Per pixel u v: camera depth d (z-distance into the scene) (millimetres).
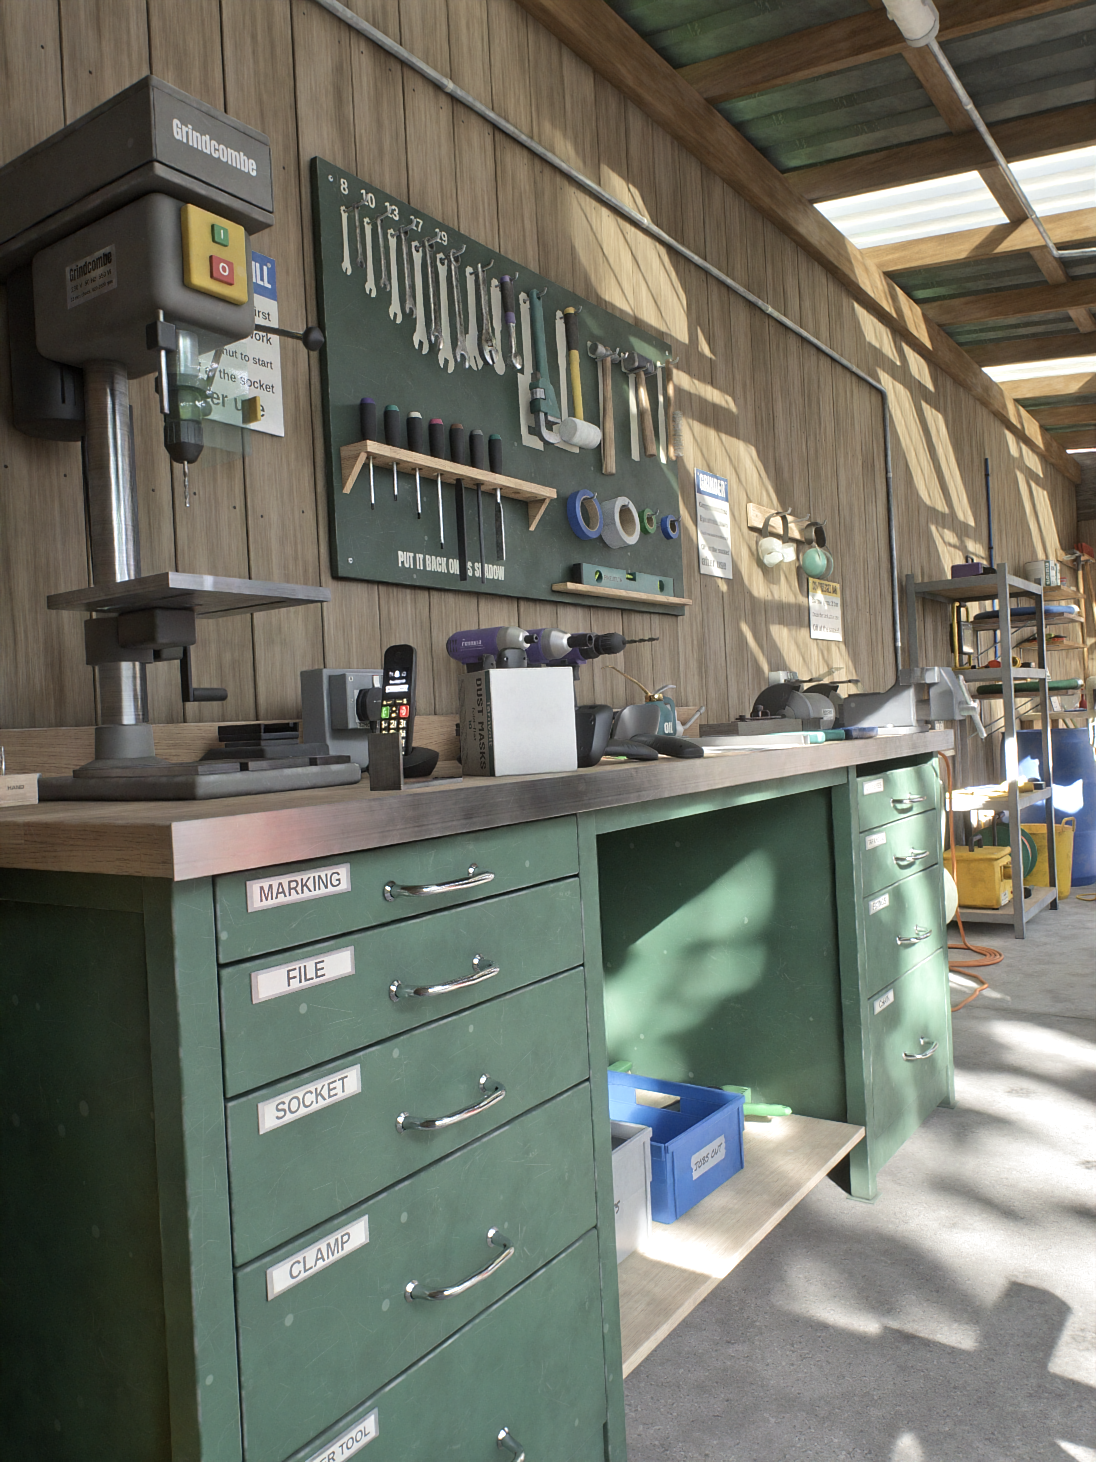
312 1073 968
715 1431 1465
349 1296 993
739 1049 2292
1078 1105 2572
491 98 2387
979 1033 3172
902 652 4639
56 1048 990
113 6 1616
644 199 2931
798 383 3791
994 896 4509
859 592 4225
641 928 2419
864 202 4227
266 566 1812
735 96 3132
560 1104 1278
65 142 1275
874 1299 1773
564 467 2520
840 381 4141
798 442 3769
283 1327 930
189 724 1646
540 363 2382
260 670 1793
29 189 1321
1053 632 7429
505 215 2406
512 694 1321
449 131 2257
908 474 4817
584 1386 1295
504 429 2335
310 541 1895
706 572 3132
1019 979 3765
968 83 3296
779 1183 1885
